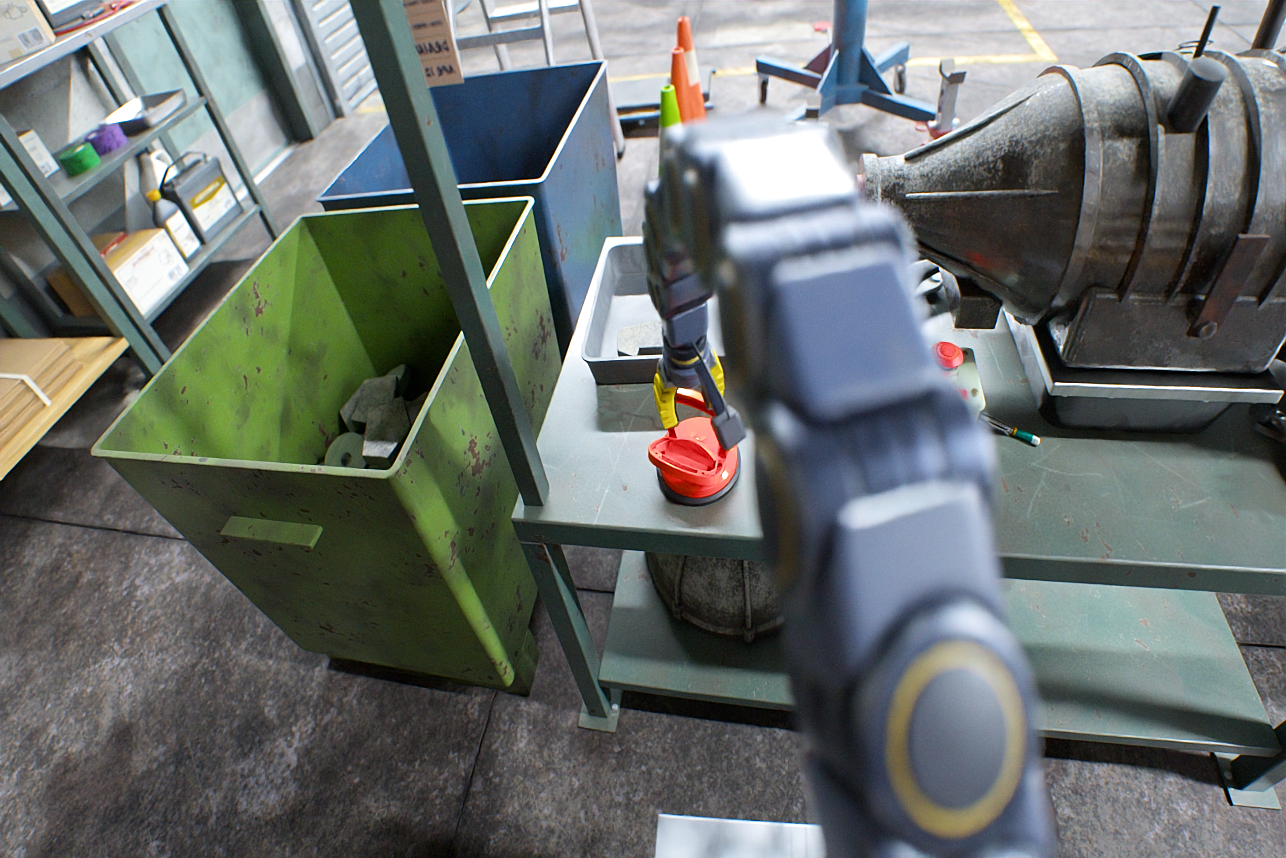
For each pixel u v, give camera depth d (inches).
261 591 40.17
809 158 8.23
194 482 31.66
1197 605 38.00
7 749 48.41
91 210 86.72
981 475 6.25
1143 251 22.11
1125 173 21.86
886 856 5.75
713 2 153.42
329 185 49.40
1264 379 24.46
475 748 44.16
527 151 65.71
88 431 75.71
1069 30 114.96
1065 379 26.03
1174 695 34.90
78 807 44.57
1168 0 120.10
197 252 87.77
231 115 116.42
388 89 18.00
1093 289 23.92
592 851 38.98
